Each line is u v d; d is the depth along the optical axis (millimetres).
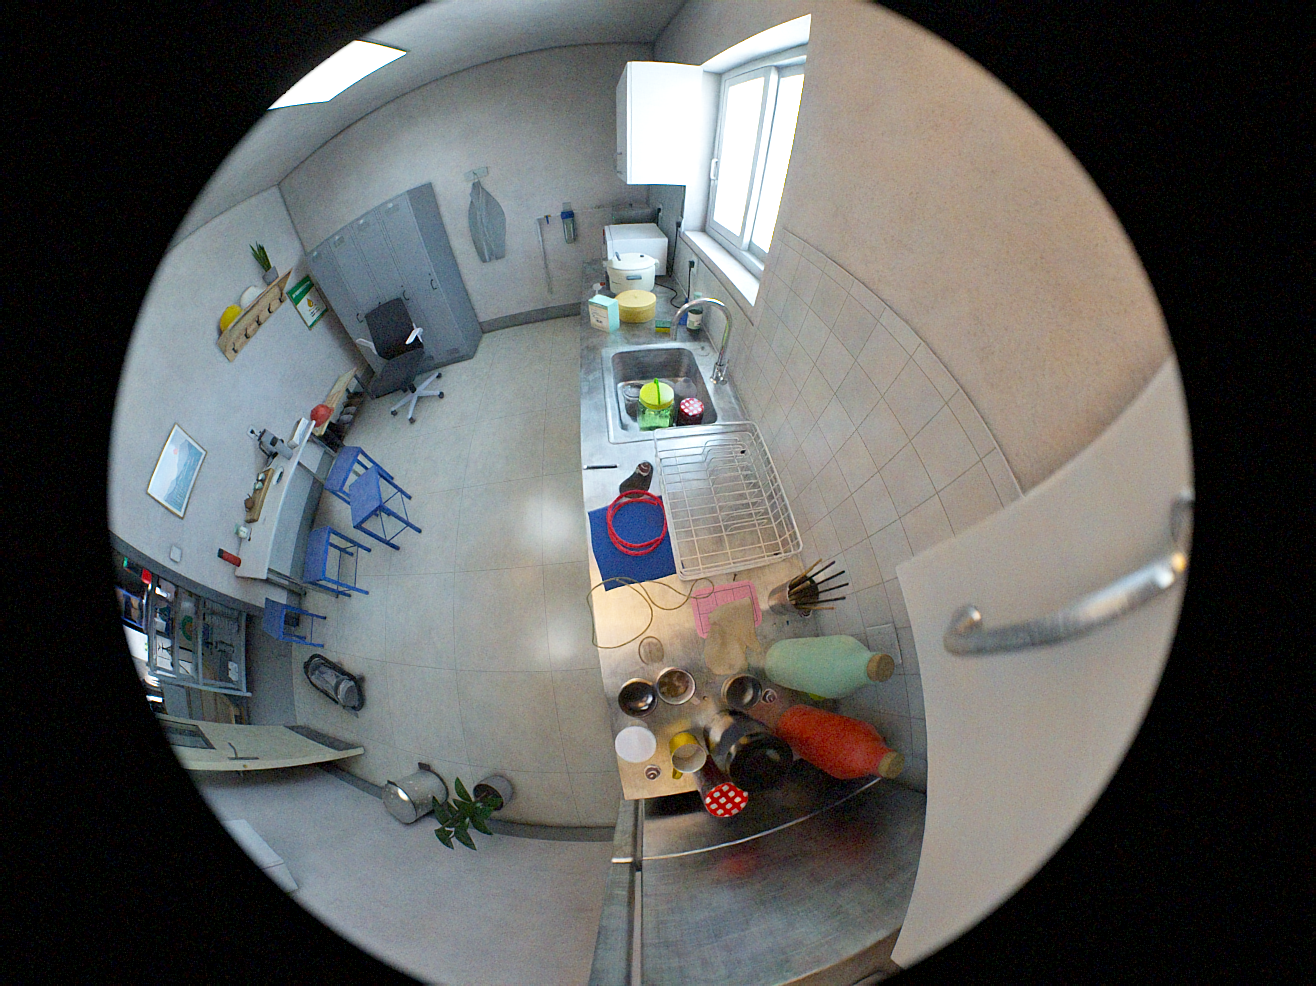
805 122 261
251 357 768
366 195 904
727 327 896
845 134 209
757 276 953
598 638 700
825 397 597
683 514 862
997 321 169
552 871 529
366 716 1041
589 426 1005
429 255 1482
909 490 398
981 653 56
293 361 1275
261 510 912
